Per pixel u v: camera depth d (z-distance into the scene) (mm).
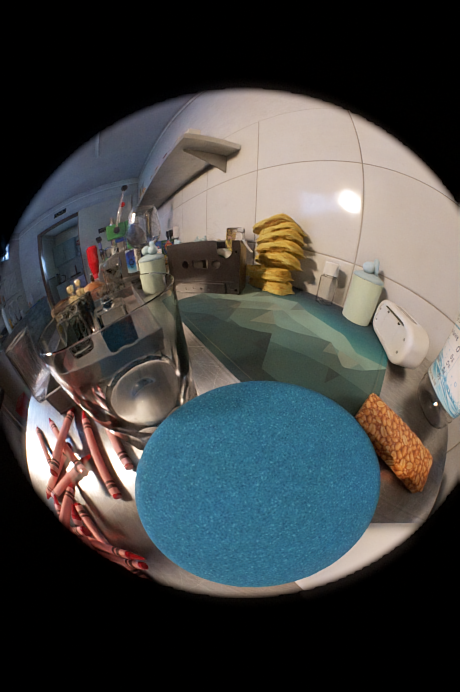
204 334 195
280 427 53
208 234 561
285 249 265
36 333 780
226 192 381
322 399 62
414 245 118
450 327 102
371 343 193
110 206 1232
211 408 59
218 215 466
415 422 83
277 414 58
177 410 58
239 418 56
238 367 153
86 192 685
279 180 245
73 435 66
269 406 61
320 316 248
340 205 193
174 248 267
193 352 170
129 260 330
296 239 256
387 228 147
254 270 321
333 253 266
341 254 253
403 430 71
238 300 282
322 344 186
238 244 241
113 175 748
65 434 53
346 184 150
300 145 135
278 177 241
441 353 75
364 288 199
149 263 259
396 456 56
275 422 55
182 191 553
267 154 204
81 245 1257
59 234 1358
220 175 349
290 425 53
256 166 252
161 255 272
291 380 141
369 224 172
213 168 345
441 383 64
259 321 224
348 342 192
